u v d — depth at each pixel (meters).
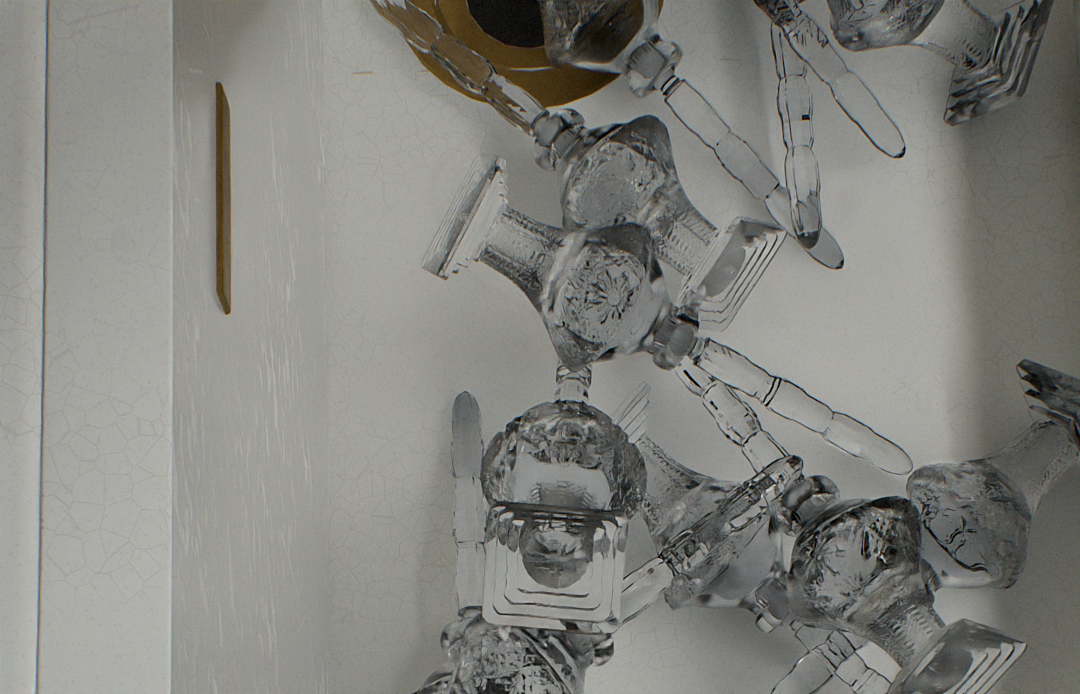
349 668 0.865
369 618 0.870
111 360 0.585
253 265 0.723
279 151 0.791
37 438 0.582
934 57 0.920
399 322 0.898
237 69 0.710
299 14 0.859
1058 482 0.878
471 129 0.916
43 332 0.589
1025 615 0.866
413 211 0.908
